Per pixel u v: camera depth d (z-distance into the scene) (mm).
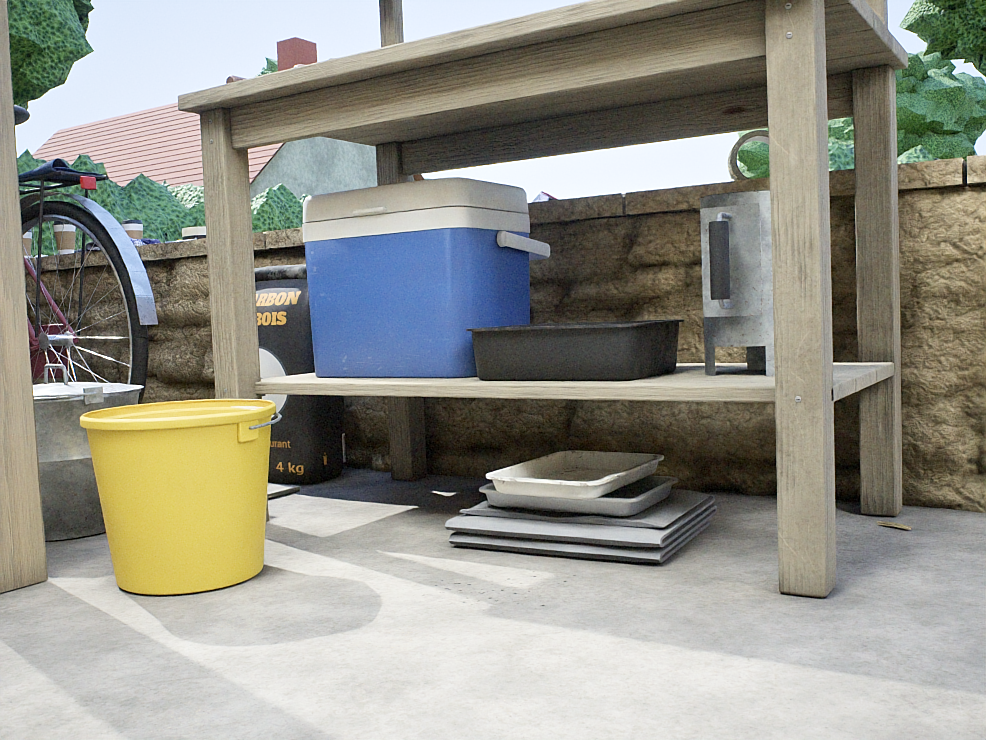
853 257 1712
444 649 1077
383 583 1353
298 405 2146
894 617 1119
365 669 1025
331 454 2201
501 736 853
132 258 2206
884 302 1597
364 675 1008
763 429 1801
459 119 1897
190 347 2660
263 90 1590
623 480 1495
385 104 1518
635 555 1390
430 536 1627
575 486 1415
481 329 1525
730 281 1402
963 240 1604
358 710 920
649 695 930
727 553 1439
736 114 1722
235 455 1336
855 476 1747
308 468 2157
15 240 1389
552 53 1356
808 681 945
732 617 1147
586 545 1430
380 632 1143
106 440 1307
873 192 1593
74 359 2935
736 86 1697
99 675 1037
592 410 1999
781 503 1215
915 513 1640
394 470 2180
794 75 1165
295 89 1585
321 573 1420
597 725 868
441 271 1628
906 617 1117
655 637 1088
